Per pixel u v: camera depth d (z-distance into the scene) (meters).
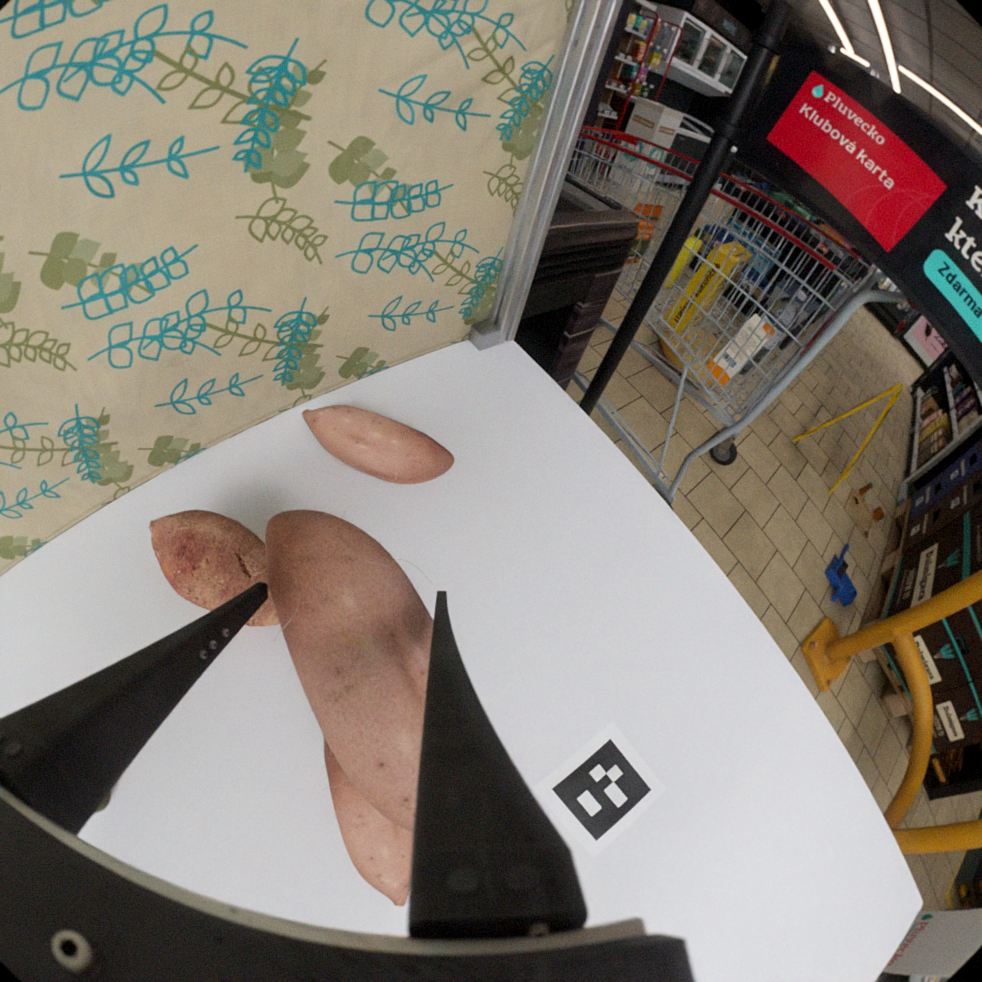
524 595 0.395
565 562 0.420
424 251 0.394
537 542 0.426
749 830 0.292
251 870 0.220
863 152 0.332
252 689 0.305
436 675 0.098
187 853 0.210
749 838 0.287
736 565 1.350
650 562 0.437
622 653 0.381
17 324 0.165
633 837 0.288
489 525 0.426
